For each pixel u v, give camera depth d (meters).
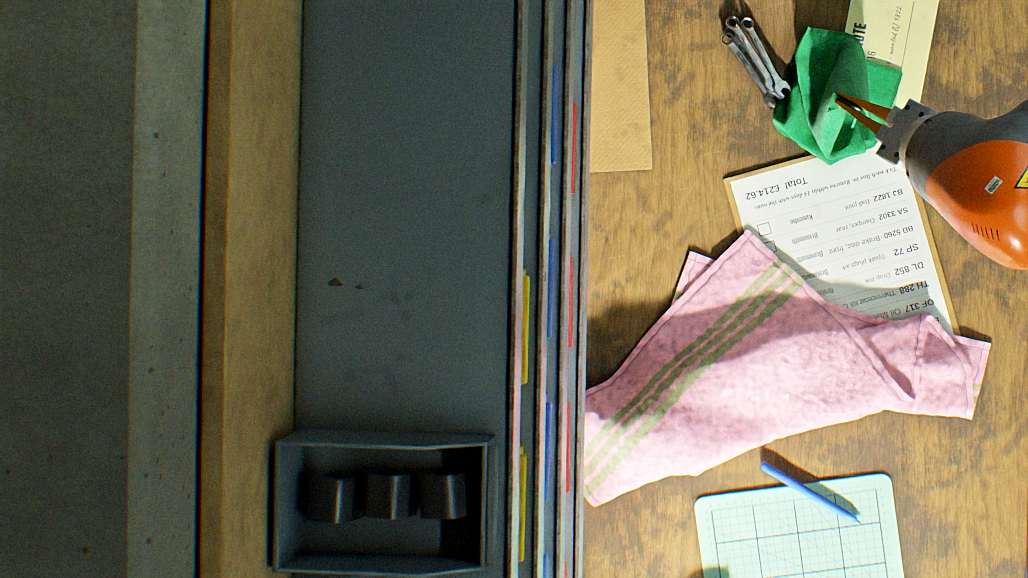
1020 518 2.323
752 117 2.335
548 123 1.675
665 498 2.325
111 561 1.229
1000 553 2.322
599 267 2.332
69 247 1.234
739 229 2.329
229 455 1.341
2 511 1.230
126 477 1.231
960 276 2.330
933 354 2.305
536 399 1.656
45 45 1.237
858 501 2.321
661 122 2.335
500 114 1.515
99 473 1.231
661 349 2.317
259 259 1.411
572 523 1.956
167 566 1.273
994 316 2.329
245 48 1.366
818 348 2.291
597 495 2.312
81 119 1.236
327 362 1.511
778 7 2.338
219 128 1.336
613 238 2.332
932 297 2.326
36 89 1.236
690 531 2.324
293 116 1.498
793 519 2.321
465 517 1.504
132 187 1.235
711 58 2.337
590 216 2.333
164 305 1.265
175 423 1.289
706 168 2.334
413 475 1.488
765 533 2.321
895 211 2.328
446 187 1.514
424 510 1.474
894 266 2.327
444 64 1.516
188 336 1.316
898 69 2.335
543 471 1.680
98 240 1.234
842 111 2.191
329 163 1.515
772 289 2.319
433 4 1.517
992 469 2.325
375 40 1.517
